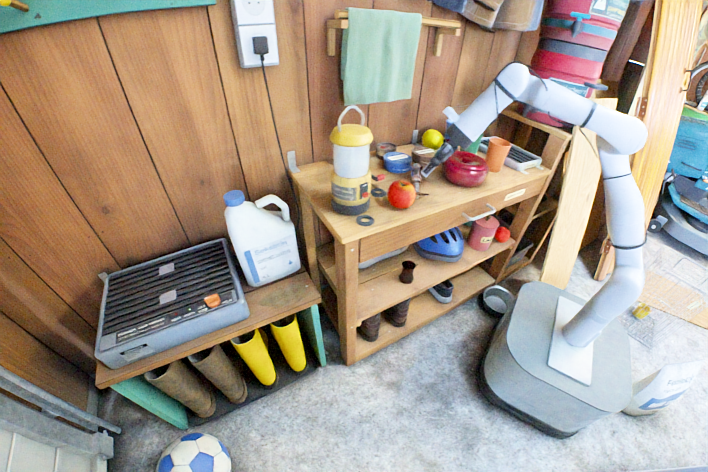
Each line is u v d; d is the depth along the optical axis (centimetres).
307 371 108.2
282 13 59.0
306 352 114.3
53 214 57.6
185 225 79.9
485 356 109.6
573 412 78.0
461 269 108.5
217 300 66.1
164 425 88.2
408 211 71.1
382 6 68.7
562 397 77.4
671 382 79.7
